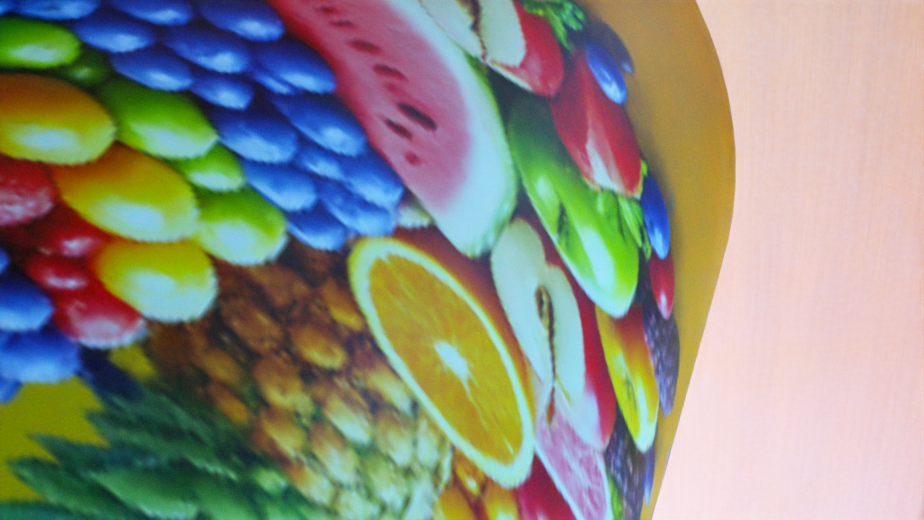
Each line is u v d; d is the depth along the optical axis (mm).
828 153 544
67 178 107
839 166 547
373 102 125
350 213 117
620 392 135
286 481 101
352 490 104
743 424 635
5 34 117
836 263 576
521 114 135
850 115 533
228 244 109
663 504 671
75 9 121
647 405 140
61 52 117
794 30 513
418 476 109
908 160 543
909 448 638
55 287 101
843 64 520
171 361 101
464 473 113
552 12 146
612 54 150
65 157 109
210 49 121
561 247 132
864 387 617
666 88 156
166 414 99
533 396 122
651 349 142
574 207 136
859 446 639
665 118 154
